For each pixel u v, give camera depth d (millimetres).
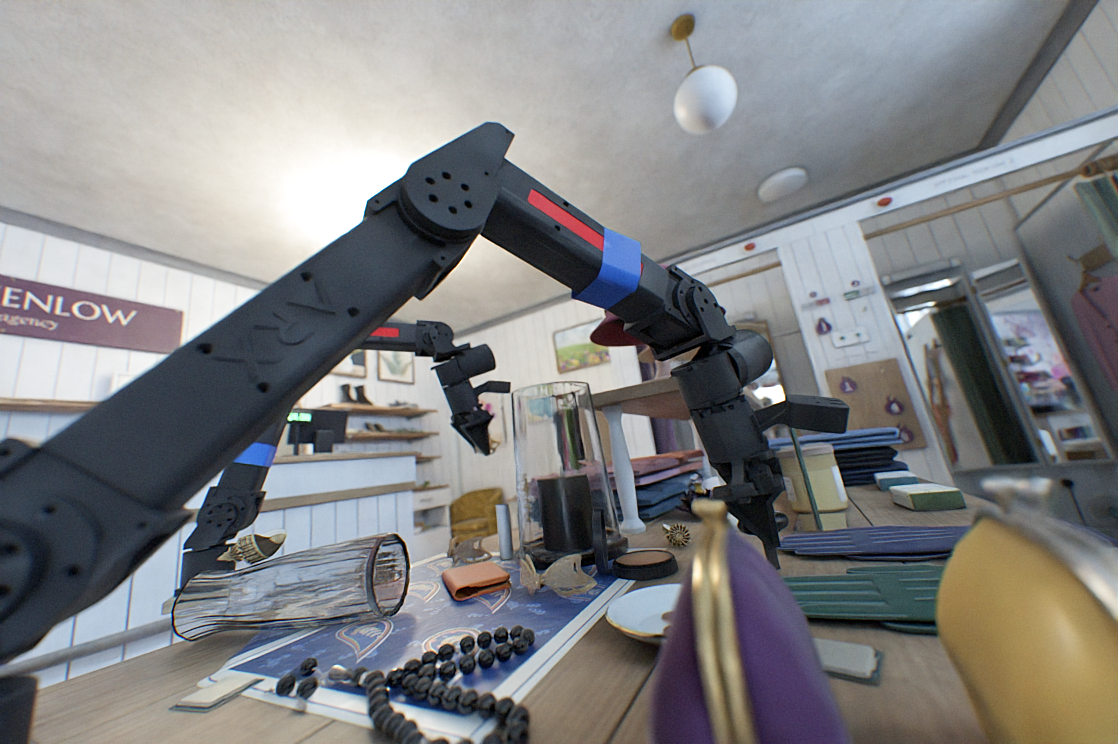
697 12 1743
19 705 145
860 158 2836
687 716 117
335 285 225
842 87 2224
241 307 200
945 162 2974
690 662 121
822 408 355
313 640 365
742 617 123
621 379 2664
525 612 366
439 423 4817
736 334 438
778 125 2437
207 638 410
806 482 533
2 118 1809
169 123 1932
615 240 360
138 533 158
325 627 395
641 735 188
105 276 2631
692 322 380
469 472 4841
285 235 2863
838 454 901
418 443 4478
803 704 109
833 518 587
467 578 457
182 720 255
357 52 1727
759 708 110
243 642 385
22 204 2296
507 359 4802
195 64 1692
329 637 367
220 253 2970
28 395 2246
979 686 126
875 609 264
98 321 2537
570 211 342
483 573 471
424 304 4271
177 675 327
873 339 2021
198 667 338
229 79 1769
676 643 128
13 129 1865
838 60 2057
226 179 2306
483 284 3992
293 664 318
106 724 262
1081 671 89
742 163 2731
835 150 2722
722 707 111
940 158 2951
